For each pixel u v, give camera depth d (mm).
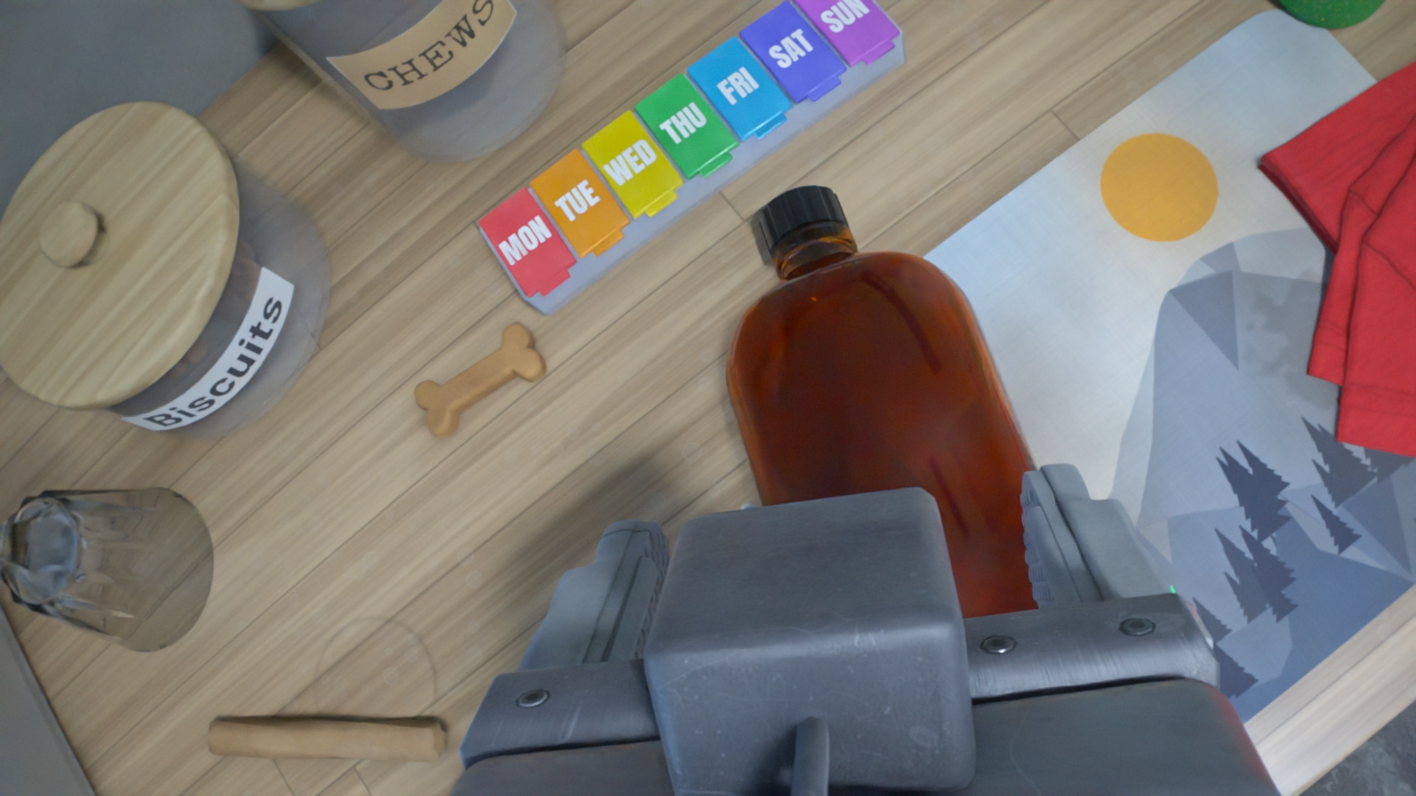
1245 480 410
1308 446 407
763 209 433
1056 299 432
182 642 493
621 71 482
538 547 464
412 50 402
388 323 490
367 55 397
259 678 483
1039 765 120
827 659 112
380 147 502
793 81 439
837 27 438
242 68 524
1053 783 117
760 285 458
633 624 196
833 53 437
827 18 439
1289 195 417
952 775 117
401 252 493
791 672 113
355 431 487
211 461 500
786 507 141
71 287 425
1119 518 196
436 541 473
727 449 453
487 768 138
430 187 494
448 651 466
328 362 493
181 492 502
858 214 454
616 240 446
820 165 459
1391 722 1207
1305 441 408
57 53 444
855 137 458
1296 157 413
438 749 453
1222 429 414
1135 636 142
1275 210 419
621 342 467
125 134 430
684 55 477
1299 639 400
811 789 102
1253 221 420
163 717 491
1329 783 1213
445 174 493
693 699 115
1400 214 400
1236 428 413
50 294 427
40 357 425
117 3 444
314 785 472
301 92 515
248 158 517
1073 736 124
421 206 493
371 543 479
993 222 440
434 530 474
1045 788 116
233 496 496
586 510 462
